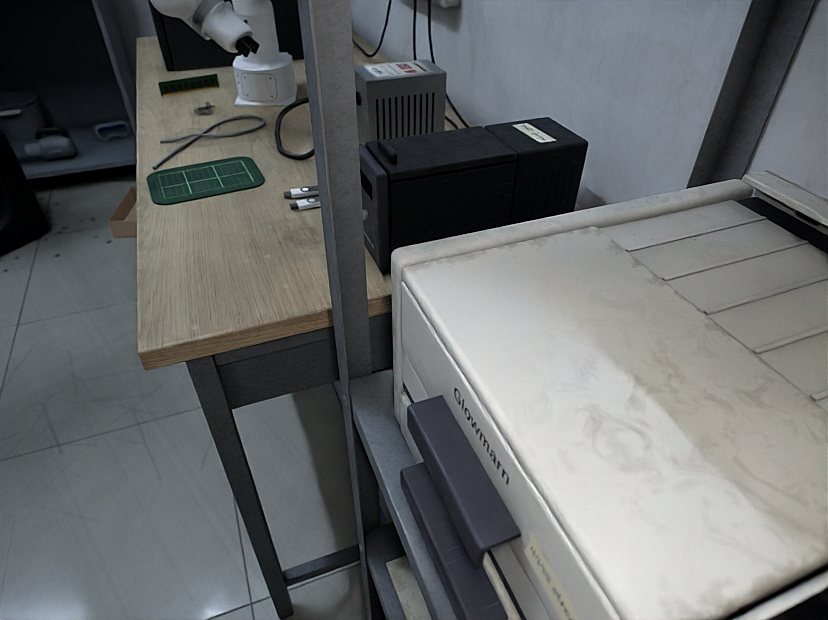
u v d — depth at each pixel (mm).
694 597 222
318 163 424
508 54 954
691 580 227
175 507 1329
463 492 321
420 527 413
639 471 268
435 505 410
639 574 229
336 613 1144
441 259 412
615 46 714
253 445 1473
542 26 847
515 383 313
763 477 266
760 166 564
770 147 549
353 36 1692
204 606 1152
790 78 515
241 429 1514
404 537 461
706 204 496
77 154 2638
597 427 289
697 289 397
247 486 832
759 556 235
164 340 611
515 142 697
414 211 667
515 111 975
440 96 918
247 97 1195
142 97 1242
